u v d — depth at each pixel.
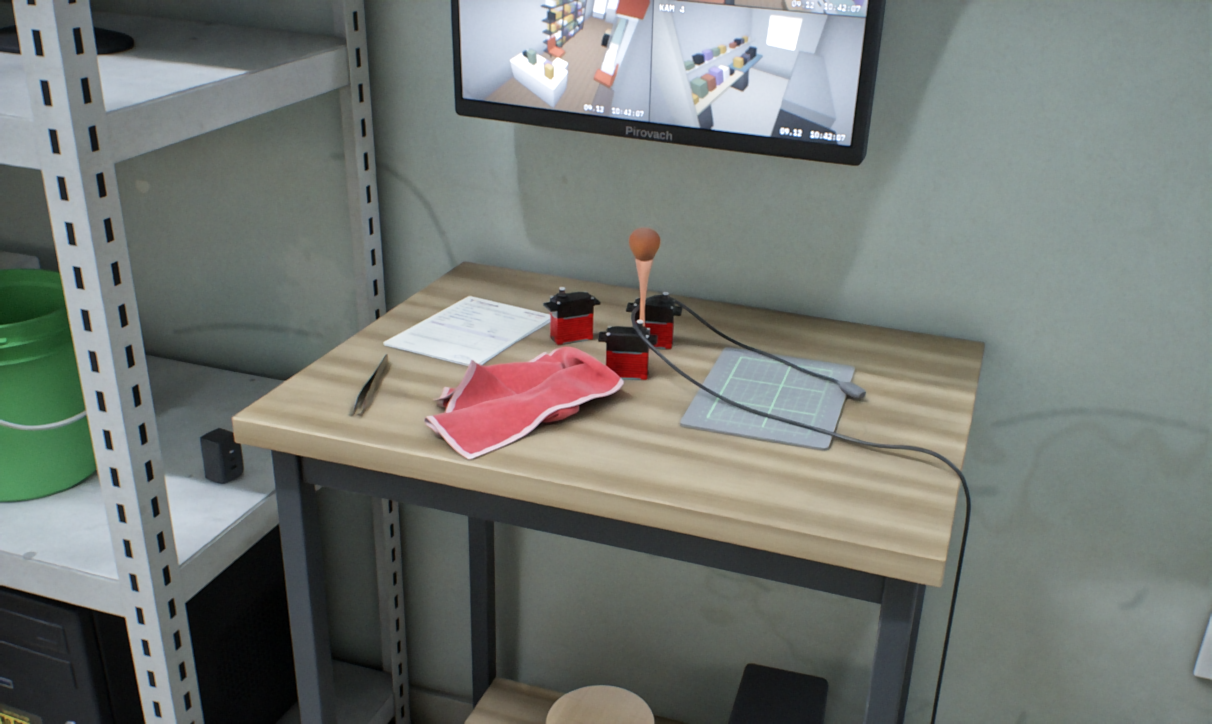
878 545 0.879
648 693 1.597
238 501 1.265
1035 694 1.420
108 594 1.142
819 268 1.277
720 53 1.107
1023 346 1.247
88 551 1.170
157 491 1.099
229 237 1.487
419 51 1.309
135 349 1.037
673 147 1.269
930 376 1.156
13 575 1.172
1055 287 1.212
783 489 0.945
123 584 1.126
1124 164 1.145
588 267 1.358
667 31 1.113
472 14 1.162
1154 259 1.173
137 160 1.480
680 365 1.150
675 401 1.078
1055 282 1.210
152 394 1.477
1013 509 1.328
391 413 1.029
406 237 1.413
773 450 1.003
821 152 1.118
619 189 1.307
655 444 1.002
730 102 1.123
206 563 1.194
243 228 1.476
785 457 0.993
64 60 0.905
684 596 1.513
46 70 0.910
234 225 1.478
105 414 1.042
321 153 1.399
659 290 1.344
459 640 1.658
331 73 1.255
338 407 1.035
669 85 1.133
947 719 1.472
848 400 1.098
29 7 0.891
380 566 1.619
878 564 0.883
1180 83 1.101
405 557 1.624
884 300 1.270
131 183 1.497
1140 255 1.175
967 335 1.260
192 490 1.281
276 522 1.302
